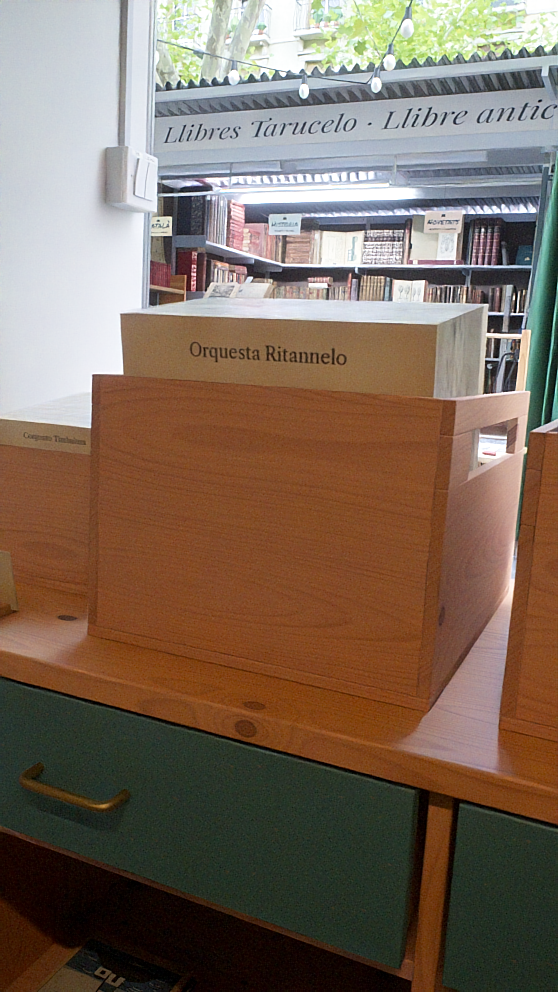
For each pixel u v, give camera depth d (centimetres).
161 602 81.4
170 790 74.2
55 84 117.5
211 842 73.0
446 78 429.3
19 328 116.7
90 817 78.5
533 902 61.5
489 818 62.0
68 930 136.6
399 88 452.1
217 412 76.0
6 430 103.2
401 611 71.1
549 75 397.5
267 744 69.1
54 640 83.7
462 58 410.9
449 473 67.8
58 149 119.6
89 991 117.0
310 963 132.2
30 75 112.8
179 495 78.9
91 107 125.1
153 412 78.9
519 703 67.8
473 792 62.1
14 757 81.7
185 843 74.2
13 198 112.7
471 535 80.0
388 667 72.2
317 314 77.0
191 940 135.9
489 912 63.0
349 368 72.0
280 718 68.6
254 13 1032.9
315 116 482.4
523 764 63.0
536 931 61.7
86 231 127.5
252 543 76.3
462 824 63.0
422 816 71.2
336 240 779.3
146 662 79.2
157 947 133.9
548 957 61.5
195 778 72.8
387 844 65.9
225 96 480.1
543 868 60.8
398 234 746.5
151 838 75.8
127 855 77.2
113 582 83.5
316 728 67.2
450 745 65.4
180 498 78.9
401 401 68.7
